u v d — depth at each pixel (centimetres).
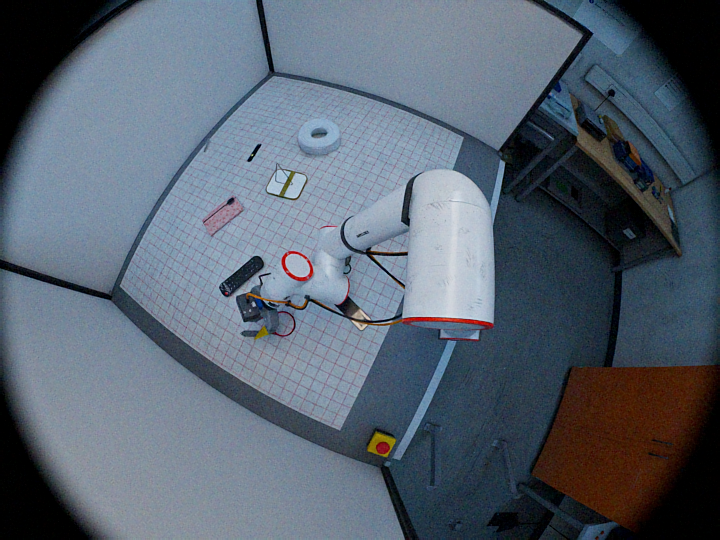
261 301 66.6
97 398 28.8
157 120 66.0
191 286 81.7
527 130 120.6
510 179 190.7
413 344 83.3
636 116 91.3
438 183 31.6
